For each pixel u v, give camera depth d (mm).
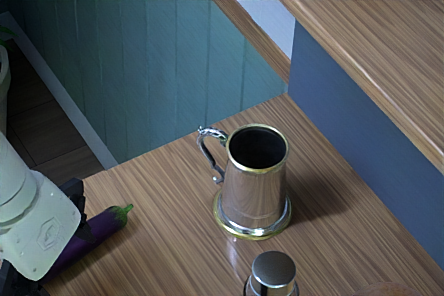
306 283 1487
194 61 2045
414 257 1521
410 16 1138
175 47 2102
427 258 1520
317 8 1142
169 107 2249
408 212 1527
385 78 1080
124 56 2366
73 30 2604
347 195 1586
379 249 1527
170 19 2070
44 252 1339
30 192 1274
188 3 1969
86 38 2543
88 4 2441
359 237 1539
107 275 1486
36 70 3015
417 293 1381
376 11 1141
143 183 1589
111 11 2330
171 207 1562
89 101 2709
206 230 1538
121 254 1508
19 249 1303
